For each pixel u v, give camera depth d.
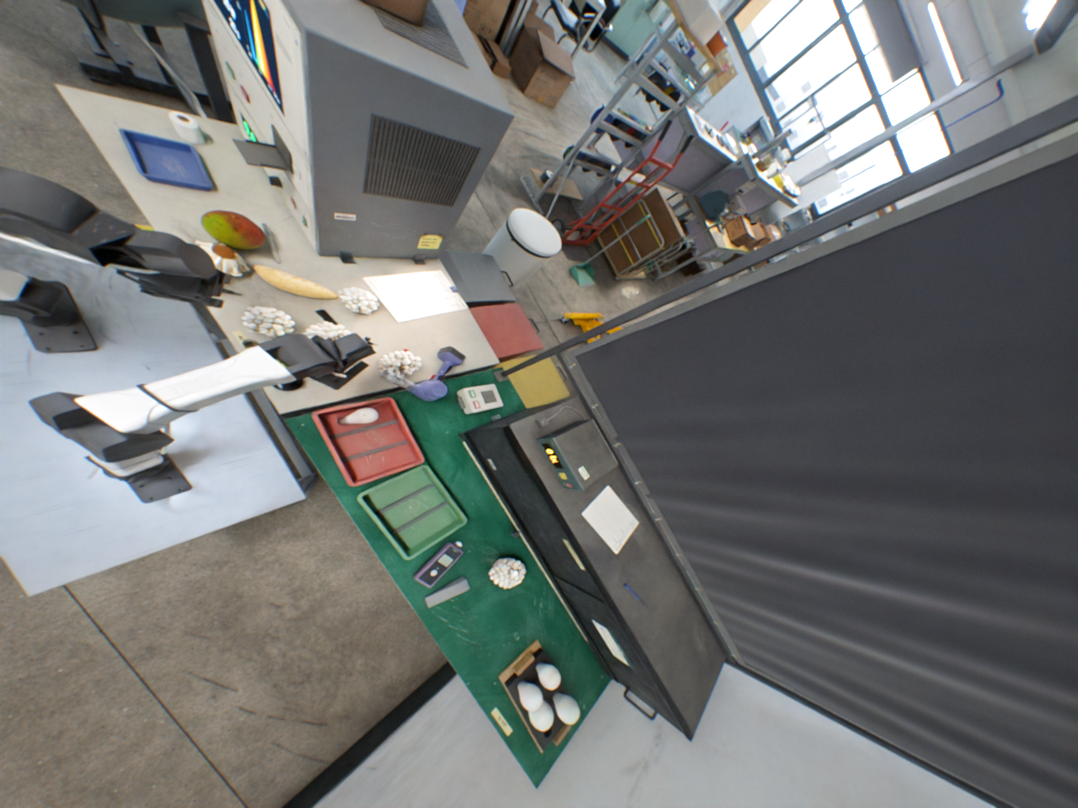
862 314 0.421
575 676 1.039
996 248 0.328
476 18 2.634
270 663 1.134
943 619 0.532
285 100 0.549
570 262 2.828
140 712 0.951
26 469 0.533
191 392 0.362
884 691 0.677
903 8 4.091
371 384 0.891
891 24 4.210
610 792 0.844
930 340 0.388
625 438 0.864
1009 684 0.504
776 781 0.767
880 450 0.481
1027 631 0.460
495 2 2.571
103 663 0.935
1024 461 0.384
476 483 1.003
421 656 1.411
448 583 0.880
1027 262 0.319
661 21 4.823
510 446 0.790
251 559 1.172
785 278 0.462
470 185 0.805
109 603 0.967
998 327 0.348
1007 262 0.327
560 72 2.959
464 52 0.599
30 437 0.543
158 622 1.012
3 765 0.813
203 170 0.761
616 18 4.387
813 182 3.624
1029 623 0.452
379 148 0.619
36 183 0.317
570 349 2.532
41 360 0.570
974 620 0.501
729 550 0.789
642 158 2.519
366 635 1.315
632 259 3.000
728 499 0.718
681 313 0.595
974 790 0.627
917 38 4.121
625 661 0.918
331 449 0.752
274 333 0.774
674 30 1.614
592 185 3.422
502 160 2.621
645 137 2.510
